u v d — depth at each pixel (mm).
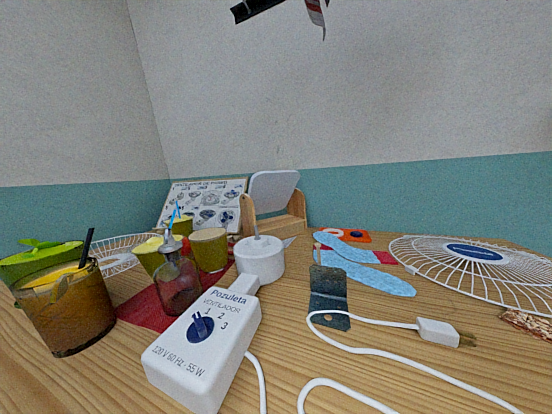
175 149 777
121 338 216
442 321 211
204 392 129
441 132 422
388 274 303
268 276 284
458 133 411
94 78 582
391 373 161
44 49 481
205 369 142
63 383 170
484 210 427
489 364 163
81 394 160
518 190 396
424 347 182
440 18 377
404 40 407
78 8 550
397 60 421
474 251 316
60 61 509
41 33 477
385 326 209
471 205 434
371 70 444
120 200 643
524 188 392
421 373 159
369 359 174
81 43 554
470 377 154
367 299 254
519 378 151
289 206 598
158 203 783
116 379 170
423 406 137
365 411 137
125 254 469
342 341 194
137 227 696
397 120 449
